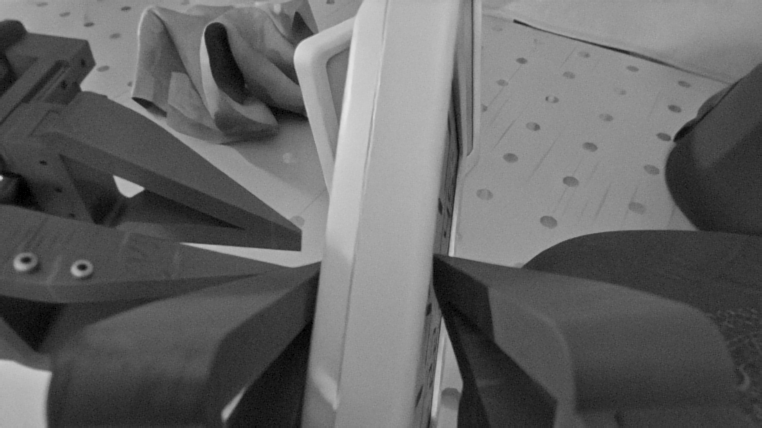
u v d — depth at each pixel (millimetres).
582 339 54
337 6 567
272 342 74
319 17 547
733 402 52
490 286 80
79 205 149
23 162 135
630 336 54
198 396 52
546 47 501
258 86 369
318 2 575
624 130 405
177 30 391
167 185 136
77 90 183
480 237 323
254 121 364
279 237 149
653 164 375
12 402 246
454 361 263
